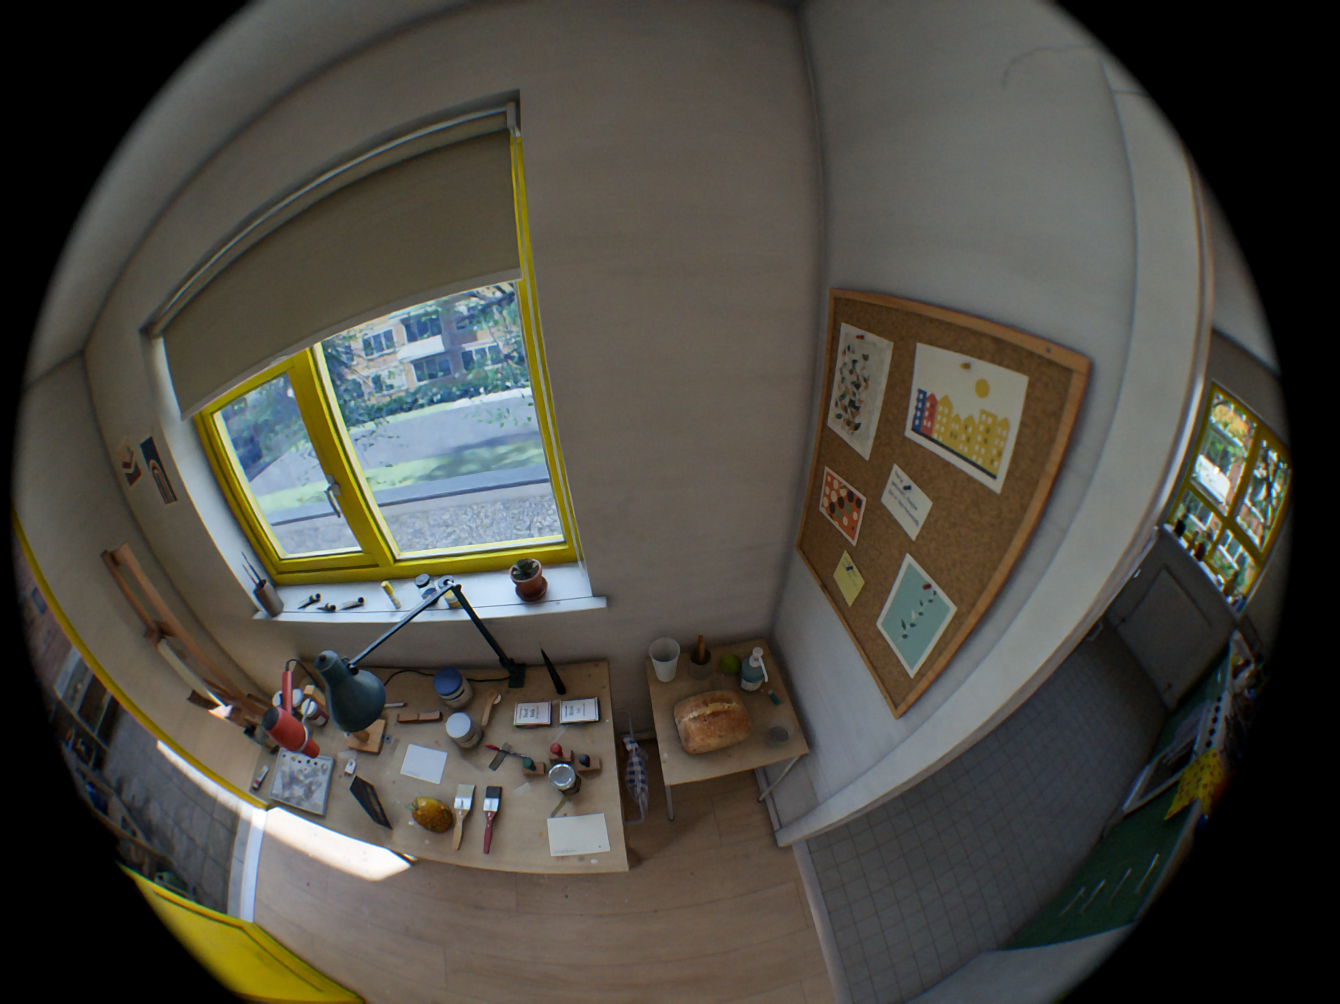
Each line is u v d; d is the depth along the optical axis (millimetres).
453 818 659
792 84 364
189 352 425
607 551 898
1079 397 178
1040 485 244
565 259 543
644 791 825
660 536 894
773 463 825
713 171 479
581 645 1089
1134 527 127
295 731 505
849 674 691
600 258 551
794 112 404
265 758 614
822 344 669
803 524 853
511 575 932
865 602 619
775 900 843
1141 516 119
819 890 837
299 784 590
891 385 482
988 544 330
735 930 754
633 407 713
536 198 473
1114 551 151
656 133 429
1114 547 151
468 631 1002
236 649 985
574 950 692
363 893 676
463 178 477
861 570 629
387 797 665
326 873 676
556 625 1025
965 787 1003
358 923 521
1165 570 761
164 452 464
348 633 964
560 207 490
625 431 738
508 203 526
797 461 831
